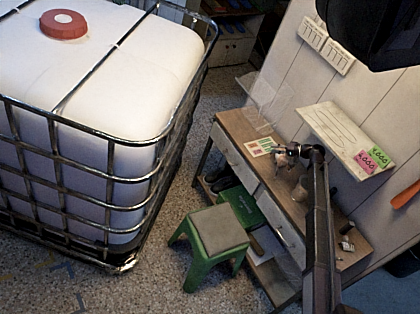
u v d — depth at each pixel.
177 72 1.504
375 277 2.402
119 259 1.913
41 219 1.756
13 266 1.860
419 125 1.298
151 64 1.461
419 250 2.441
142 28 1.628
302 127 1.821
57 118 1.095
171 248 2.162
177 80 1.484
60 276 1.891
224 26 3.478
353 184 1.630
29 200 1.569
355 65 1.472
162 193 2.021
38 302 1.777
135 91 1.323
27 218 1.723
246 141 1.873
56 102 1.200
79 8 1.606
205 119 3.046
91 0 1.700
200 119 3.029
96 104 1.226
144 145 1.120
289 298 1.796
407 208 1.420
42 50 1.343
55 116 1.095
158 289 1.979
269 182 1.716
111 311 1.841
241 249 1.843
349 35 0.600
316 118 1.493
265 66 1.953
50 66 1.295
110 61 1.404
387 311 2.248
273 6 3.910
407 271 2.348
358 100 1.500
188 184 2.522
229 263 2.195
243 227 2.070
